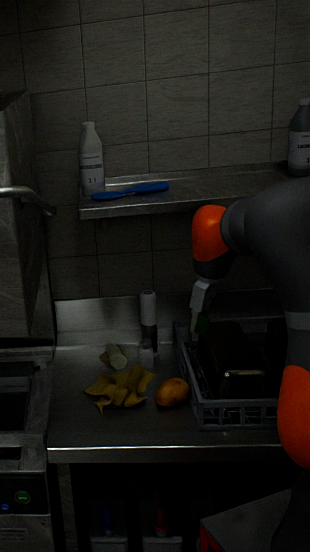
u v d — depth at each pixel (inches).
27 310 55.73
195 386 64.18
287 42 70.17
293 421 42.03
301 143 69.25
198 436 61.29
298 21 69.21
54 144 78.39
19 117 60.44
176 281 82.97
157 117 75.32
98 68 74.17
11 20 73.54
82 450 61.96
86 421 67.06
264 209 41.71
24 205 56.23
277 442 58.89
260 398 60.66
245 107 73.43
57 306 86.35
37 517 63.84
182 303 83.46
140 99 74.82
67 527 67.56
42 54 74.49
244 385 63.54
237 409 64.40
